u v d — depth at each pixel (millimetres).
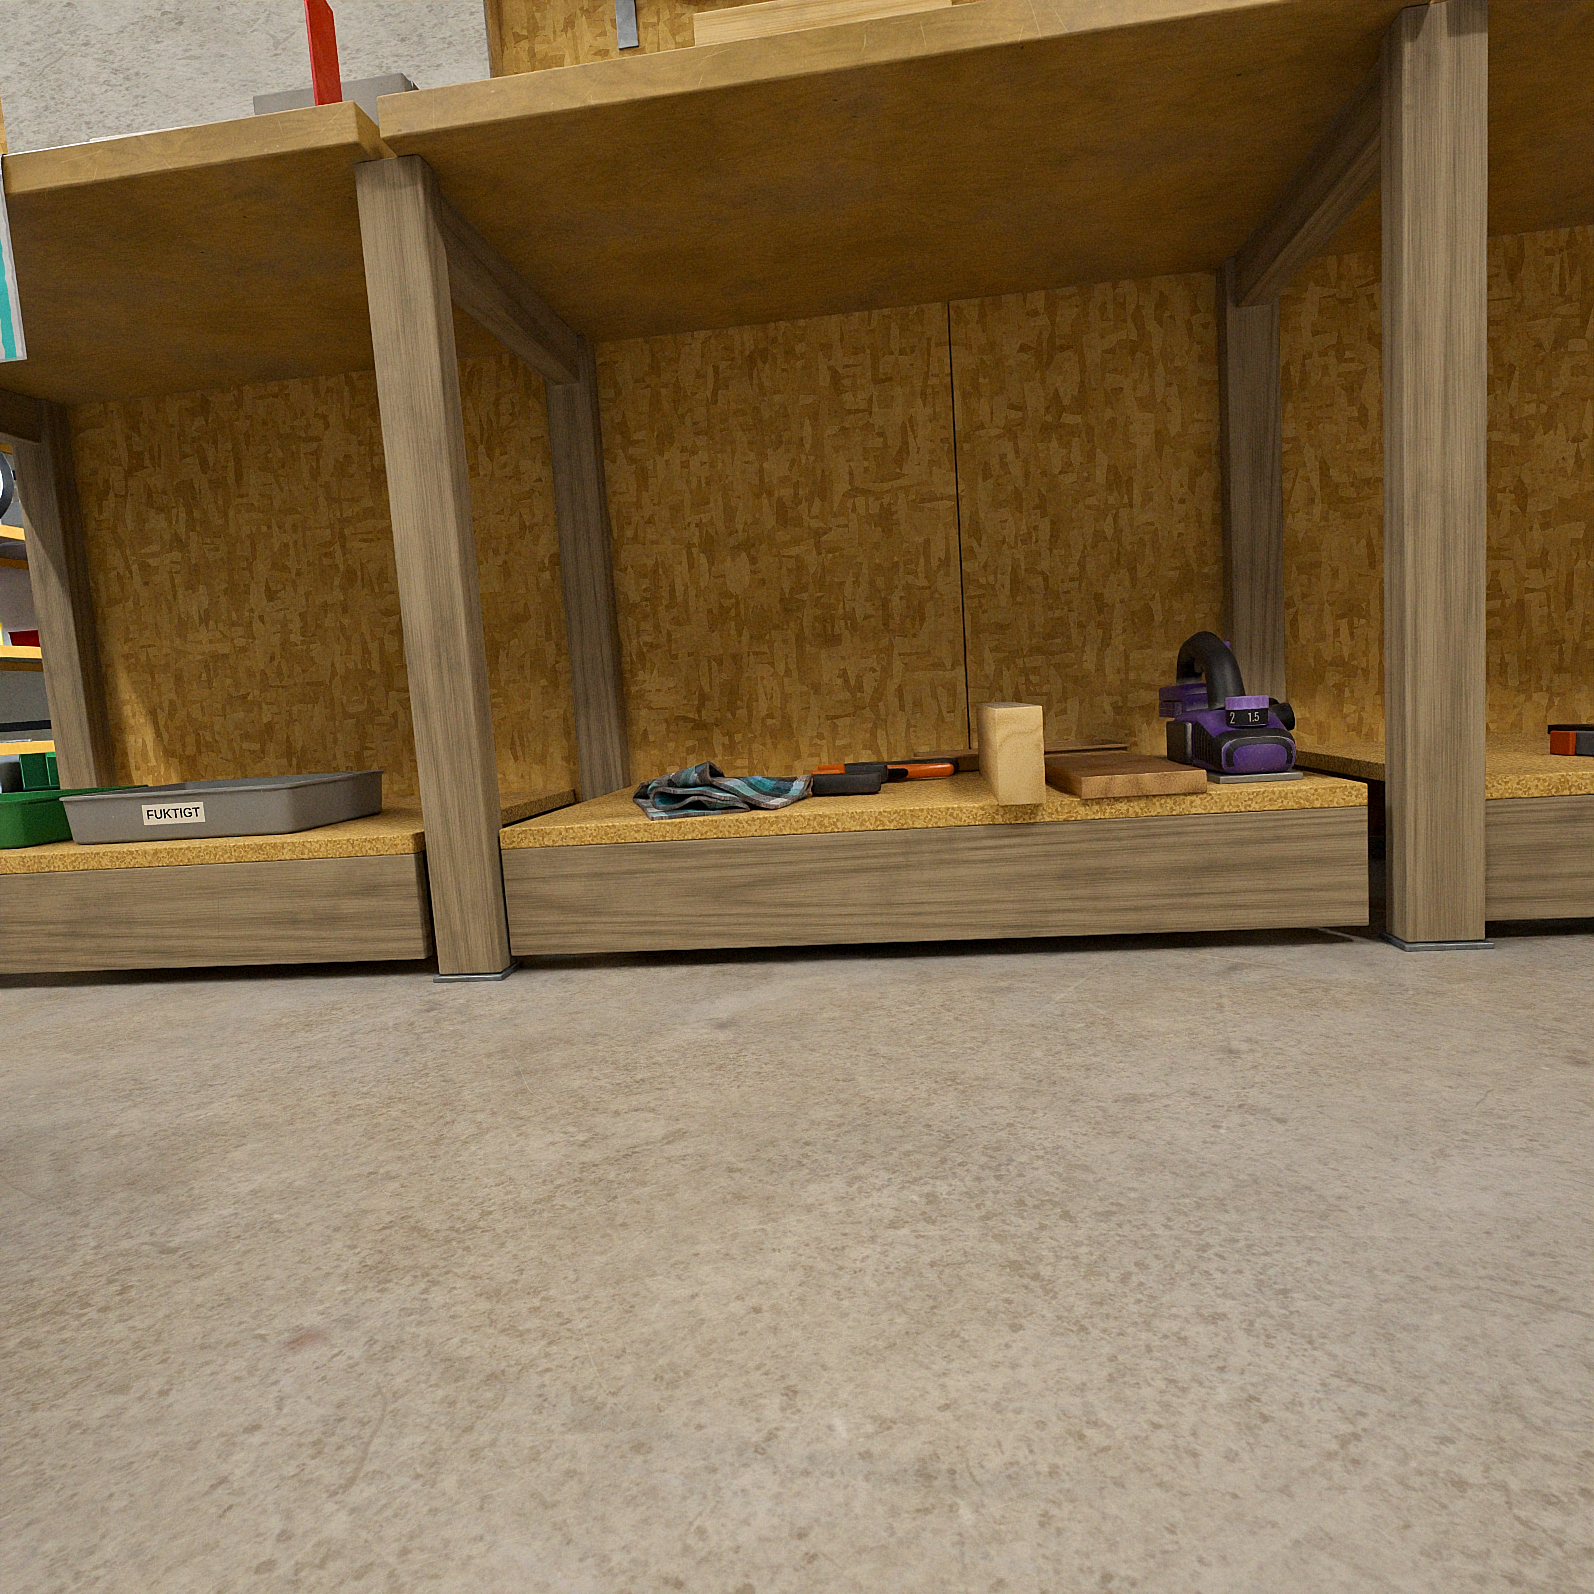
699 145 1009
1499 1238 474
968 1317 442
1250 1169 556
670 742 1584
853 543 1514
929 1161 591
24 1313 496
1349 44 917
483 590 1595
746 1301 465
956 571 1500
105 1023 1007
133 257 1161
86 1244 561
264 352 1475
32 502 1627
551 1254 517
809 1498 348
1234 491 1397
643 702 1582
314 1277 511
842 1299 461
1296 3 855
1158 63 926
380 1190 602
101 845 1199
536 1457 376
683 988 991
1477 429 897
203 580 1653
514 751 1618
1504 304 1370
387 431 1023
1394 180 898
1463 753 928
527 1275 499
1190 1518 329
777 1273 486
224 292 1268
